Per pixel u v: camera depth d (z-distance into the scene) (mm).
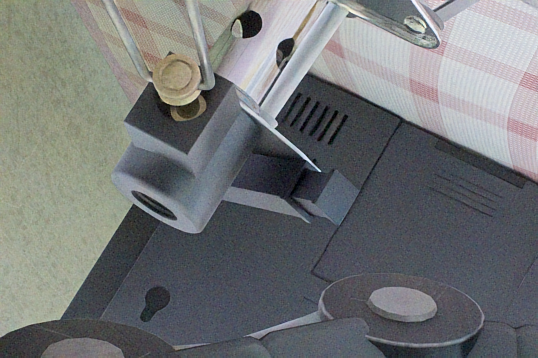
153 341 114
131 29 579
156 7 542
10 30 670
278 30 314
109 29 593
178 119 299
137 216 517
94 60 750
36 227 772
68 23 712
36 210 764
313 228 493
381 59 471
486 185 490
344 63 491
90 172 799
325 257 489
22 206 750
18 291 786
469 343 121
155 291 509
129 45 275
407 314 122
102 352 110
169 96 285
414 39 339
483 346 122
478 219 486
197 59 567
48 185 764
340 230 491
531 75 423
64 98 740
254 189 319
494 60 428
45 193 765
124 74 639
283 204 315
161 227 501
